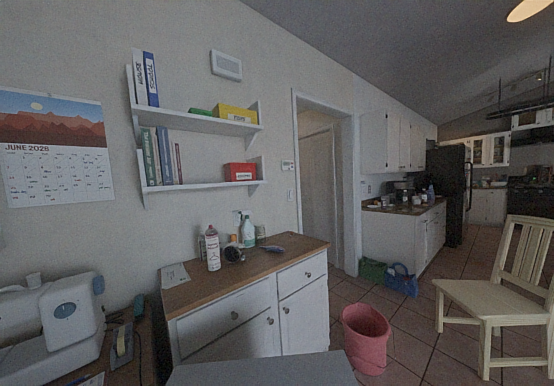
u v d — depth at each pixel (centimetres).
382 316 129.5
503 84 322.2
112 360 58.5
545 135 346.1
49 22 71.5
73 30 75.5
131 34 87.1
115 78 84.1
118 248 86.8
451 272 230.6
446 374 115.6
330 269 256.3
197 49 105.8
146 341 68.7
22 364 53.6
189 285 79.3
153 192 94.8
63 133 74.4
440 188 302.8
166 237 99.2
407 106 333.0
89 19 78.2
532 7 163.9
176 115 80.0
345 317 138.7
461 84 292.2
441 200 258.6
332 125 240.1
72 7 75.1
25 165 68.7
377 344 113.2
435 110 378.8
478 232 369.0
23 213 69.2
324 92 181.0
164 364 100.8
